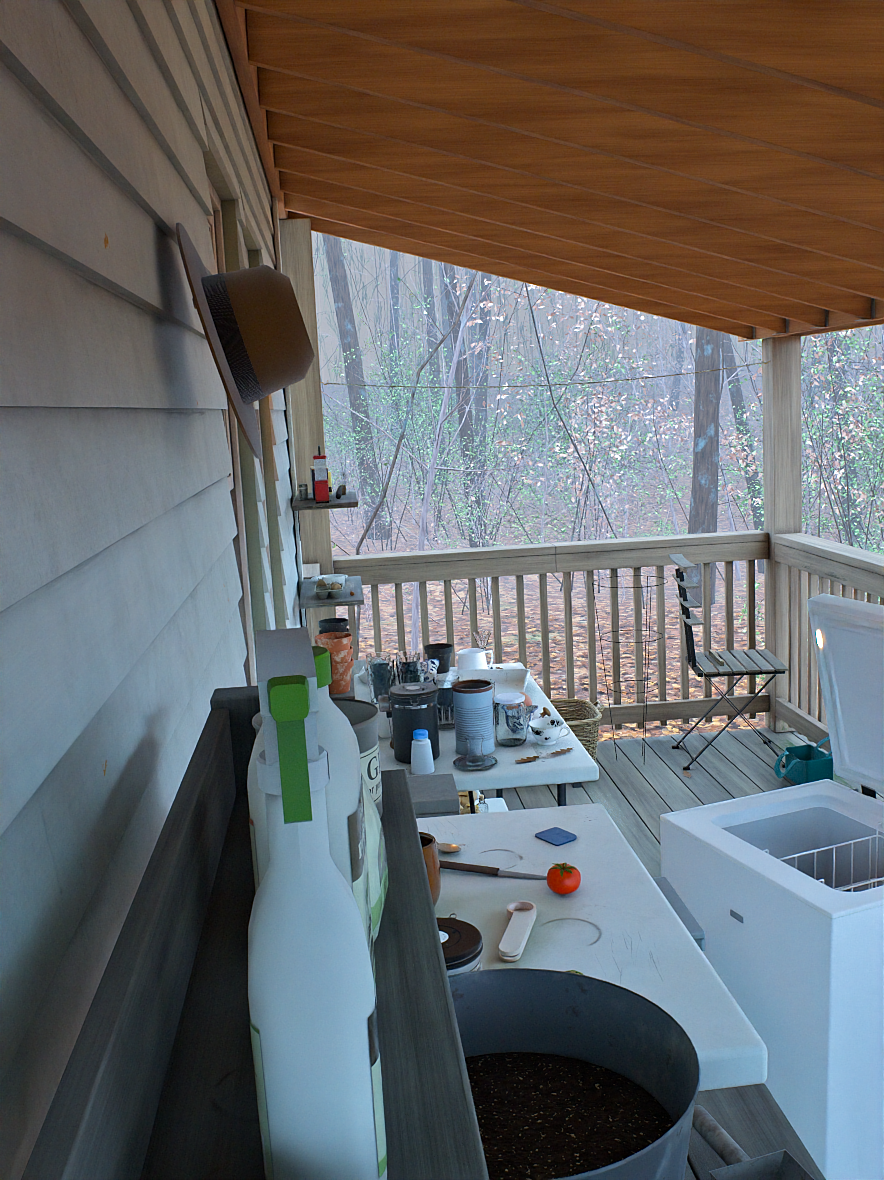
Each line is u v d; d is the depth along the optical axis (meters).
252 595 2.842
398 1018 0.687
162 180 1.422
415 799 2.640
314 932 0.501
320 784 0.513
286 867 0.516
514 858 2.036
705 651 5.303
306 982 0.493
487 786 2.852
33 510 0.727
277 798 0.511
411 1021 0.683
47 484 0.772
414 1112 0.592
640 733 7.591
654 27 1.951
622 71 2.349
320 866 0.519
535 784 2.865
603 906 1.822
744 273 4.061
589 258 4.401
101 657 0.893
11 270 0.722
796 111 2.395
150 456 1.211
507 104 2.726
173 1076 0.635
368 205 4.291
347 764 0.614
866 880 2.300
